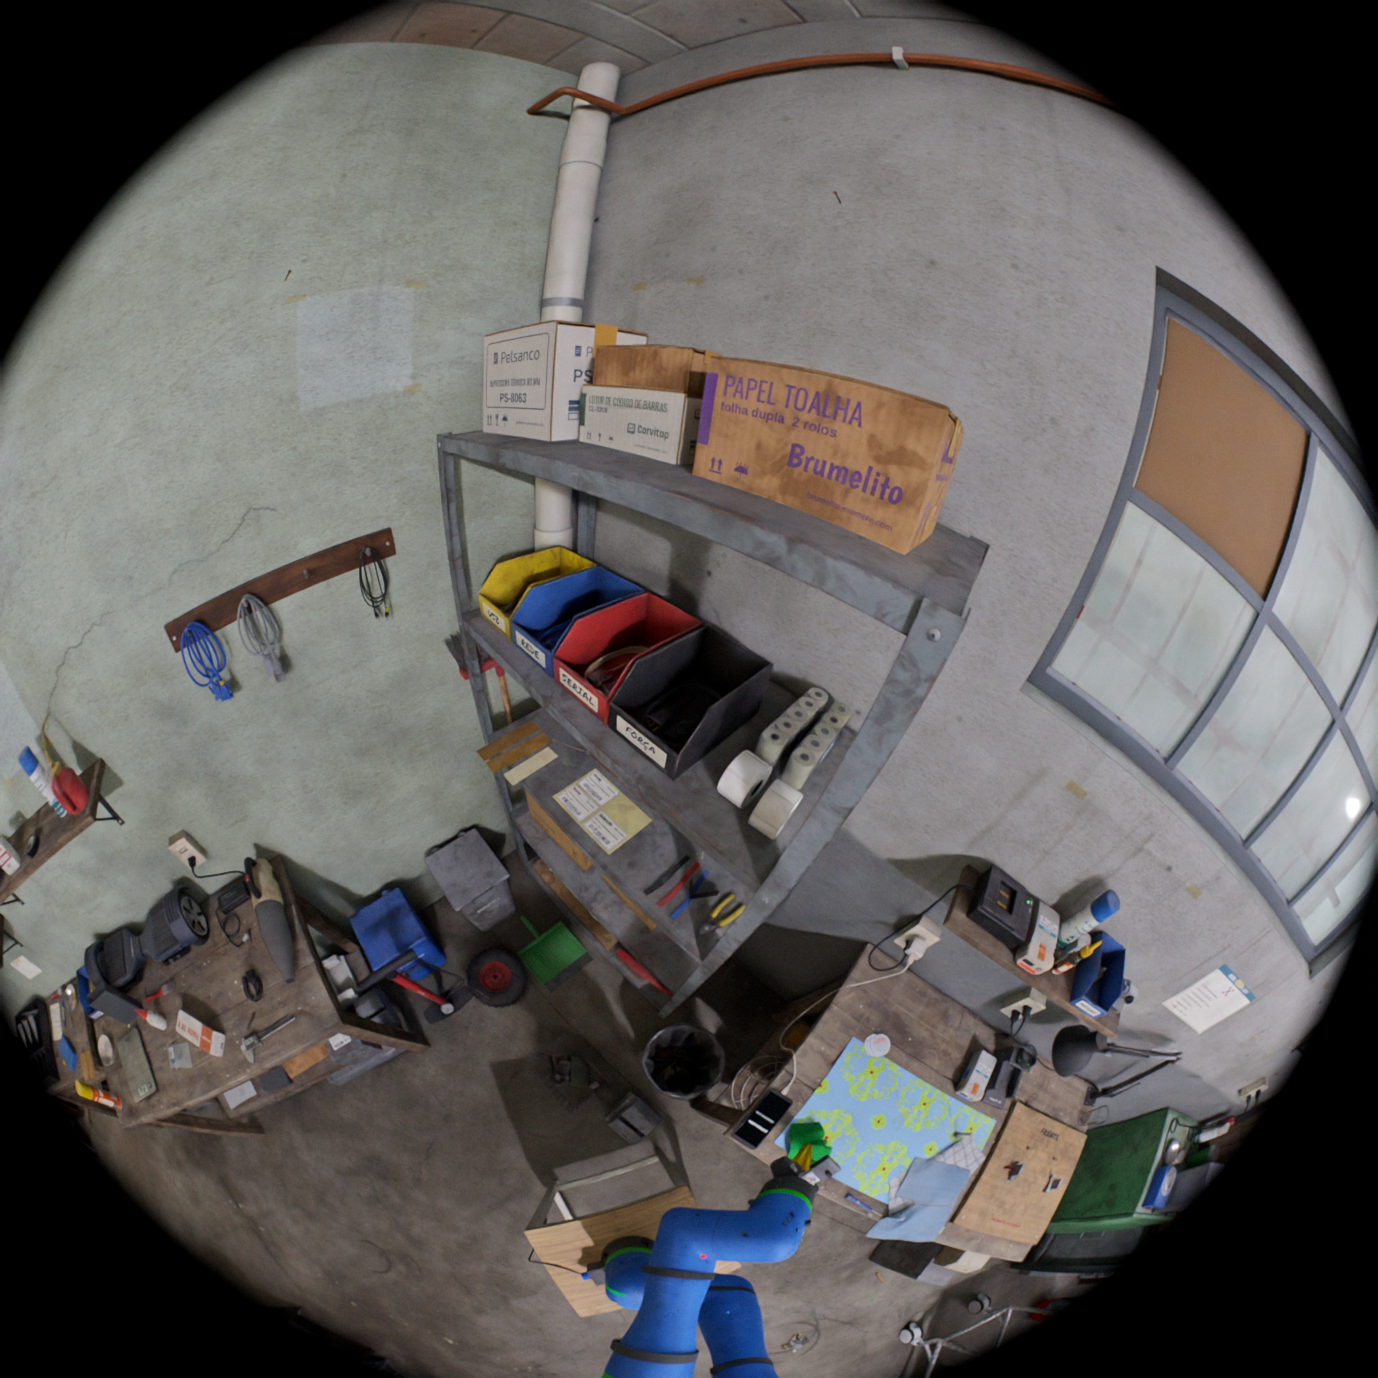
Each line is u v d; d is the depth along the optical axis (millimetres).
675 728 695
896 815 779
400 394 652
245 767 733
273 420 473
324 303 400
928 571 306
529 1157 837
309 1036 541
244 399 397
